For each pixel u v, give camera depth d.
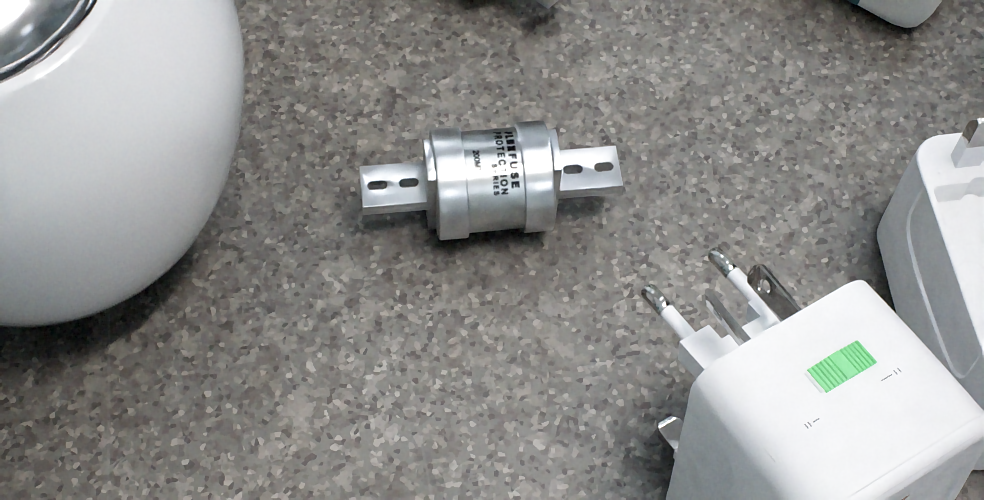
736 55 0.450
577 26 0.453
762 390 0.316
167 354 0.396
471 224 0.401
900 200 0.398
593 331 0.405
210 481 0.380
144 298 0.403
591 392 0.396
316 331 0.401
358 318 0.403
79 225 0.328
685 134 0.436
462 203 0.394
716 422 0.321
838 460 0.308
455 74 0.442
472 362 0.399
